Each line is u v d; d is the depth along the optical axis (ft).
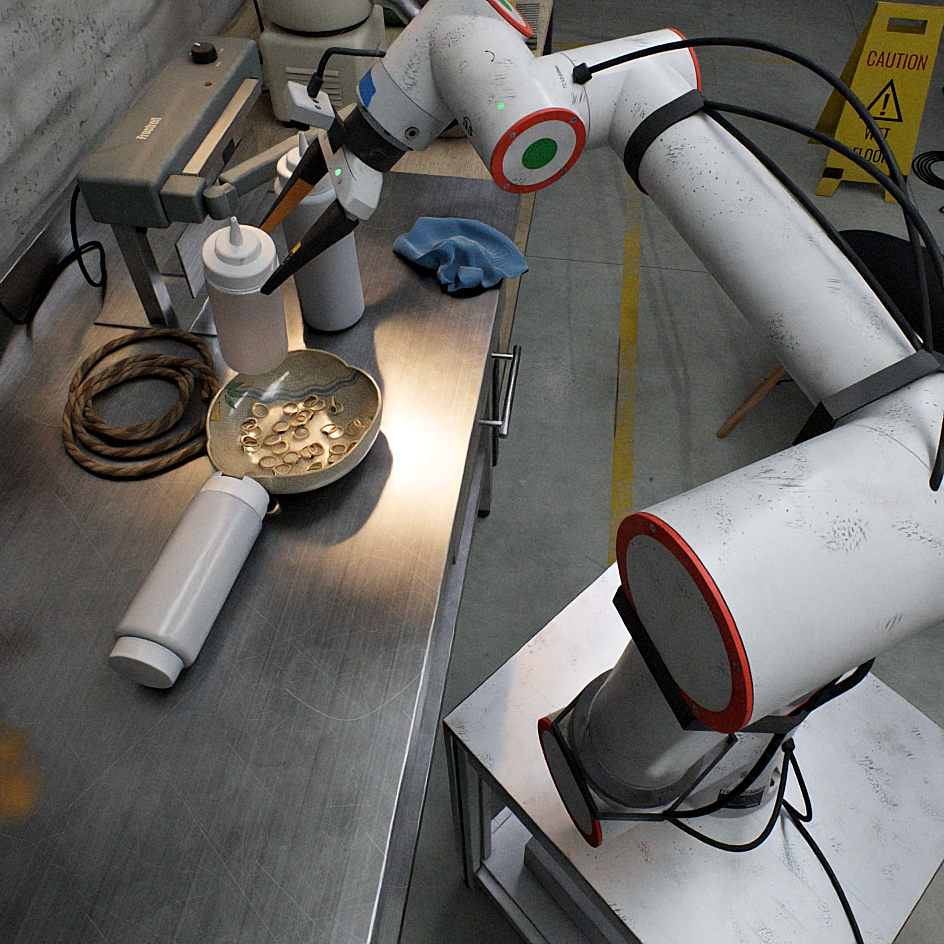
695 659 1.417
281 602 2.823
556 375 7.484
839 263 1.809
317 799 2.410
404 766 2.476
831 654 1.338
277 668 2.669
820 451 1.499
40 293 3.810
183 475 3.168
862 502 1.393
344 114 3.577
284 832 2.351
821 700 1.502
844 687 1.481
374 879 2.277
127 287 3.856
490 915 4.696
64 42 4.002
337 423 3.308
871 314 1.726
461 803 3.820
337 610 2.806
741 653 1.269
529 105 2.037
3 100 3.633
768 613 1.289
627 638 3.417
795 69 11.369
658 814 2.352
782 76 11.232
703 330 7.904
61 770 2.453
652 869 2.856
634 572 1.545
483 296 3.873
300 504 3.088
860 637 1.355
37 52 3.800
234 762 2.475
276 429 3.261
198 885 2.261
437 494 3.127
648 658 1.598
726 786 2.864
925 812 2.990
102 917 2.208
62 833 2.341
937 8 8.338
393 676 2.657
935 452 1.464
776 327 1.824
